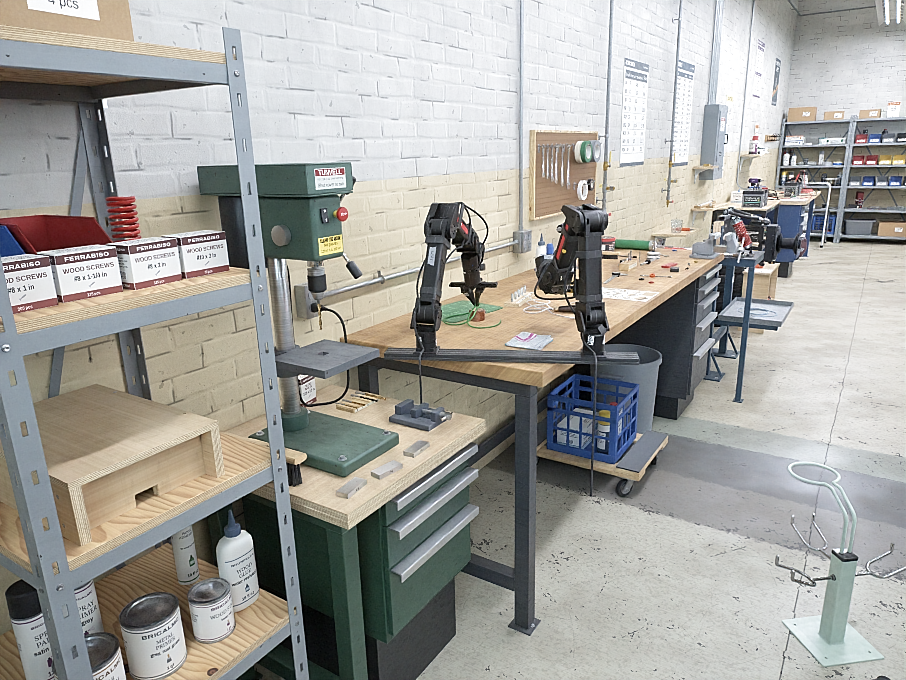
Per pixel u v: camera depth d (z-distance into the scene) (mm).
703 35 5525
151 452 1118
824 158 10054
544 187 3293
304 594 1823
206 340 1744
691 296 3436
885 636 2025
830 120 9509
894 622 2083
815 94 9913
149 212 1561
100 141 1431
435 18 2395
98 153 1433
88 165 1428
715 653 1977
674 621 2115
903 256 8549
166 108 1562
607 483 2996
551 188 3358
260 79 1779
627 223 4515
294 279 1981
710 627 2084
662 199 5149
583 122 3651
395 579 1640
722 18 5902
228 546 1398
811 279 7291
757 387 4118
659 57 4621
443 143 2542
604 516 2729
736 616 2129
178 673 1275
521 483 1956
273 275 1629
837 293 6587
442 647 2021
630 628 2090
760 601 2196
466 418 1869
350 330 2228
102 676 1138
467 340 2102
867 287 6816
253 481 1290
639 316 2469
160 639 1243
